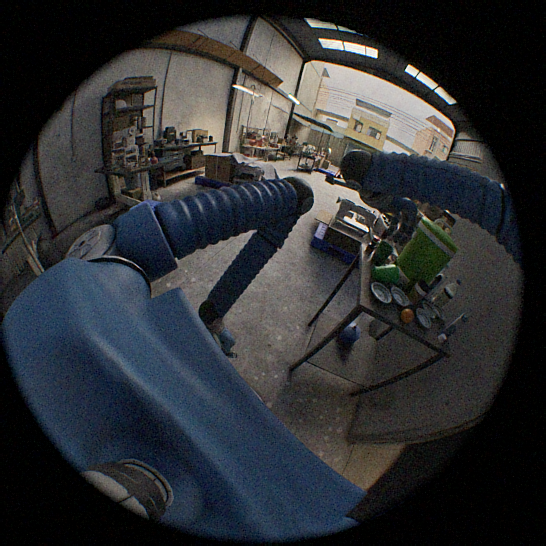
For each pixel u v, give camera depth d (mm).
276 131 6209
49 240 990
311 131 9739
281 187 340
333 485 77
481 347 259
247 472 66
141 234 198
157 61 994
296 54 3106
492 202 60
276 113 5315
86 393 53
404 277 683
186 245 256
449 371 389
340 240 1941
